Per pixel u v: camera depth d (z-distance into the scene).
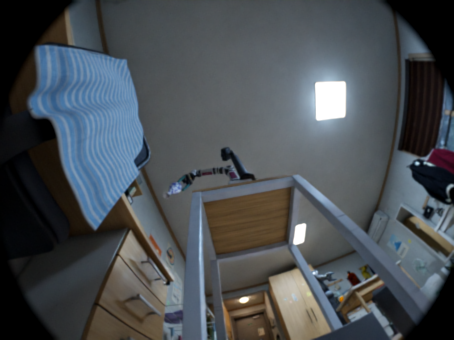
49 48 0.140
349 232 0.345
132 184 1.497
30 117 0.165
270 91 1.899
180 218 2.523
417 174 1.463
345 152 2.430
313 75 1.859
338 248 3.610
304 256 3.475
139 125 0.571
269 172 2.388
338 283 3.226
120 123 0.431
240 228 0.715
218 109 1.918
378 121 2.263
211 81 1.766
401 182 2.467
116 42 1.389
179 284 2.328
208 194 0.583
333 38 1.650
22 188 0.177
